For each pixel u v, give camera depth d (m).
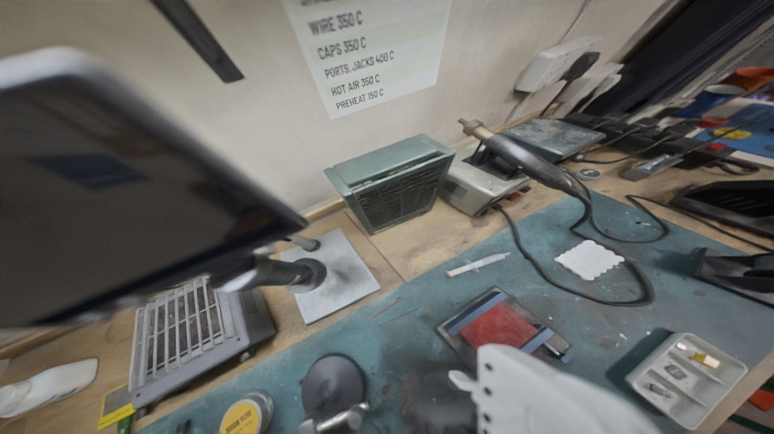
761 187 0.250
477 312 0.237
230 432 0.210
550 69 0.329
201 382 0.264
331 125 0.256
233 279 0.133
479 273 0.294
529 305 0.259
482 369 0.140
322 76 0.199
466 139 0.470
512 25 0.254
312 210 0.418
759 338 0.208
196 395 0.256
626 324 0.232
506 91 0.376
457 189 0.322
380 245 0.353
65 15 0.110
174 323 0.256
